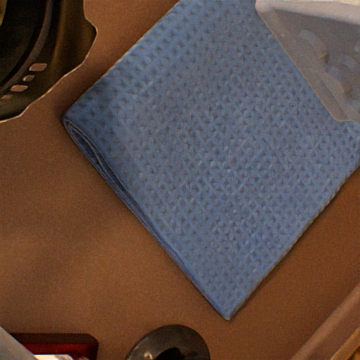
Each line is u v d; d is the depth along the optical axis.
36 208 0.402
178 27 0.416
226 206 0.455
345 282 0.531
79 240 0.418
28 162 0.397
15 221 0.397
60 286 0.415
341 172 0.499
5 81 0.320
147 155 0.417
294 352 0.514
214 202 0.450
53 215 0.408
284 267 0.499
